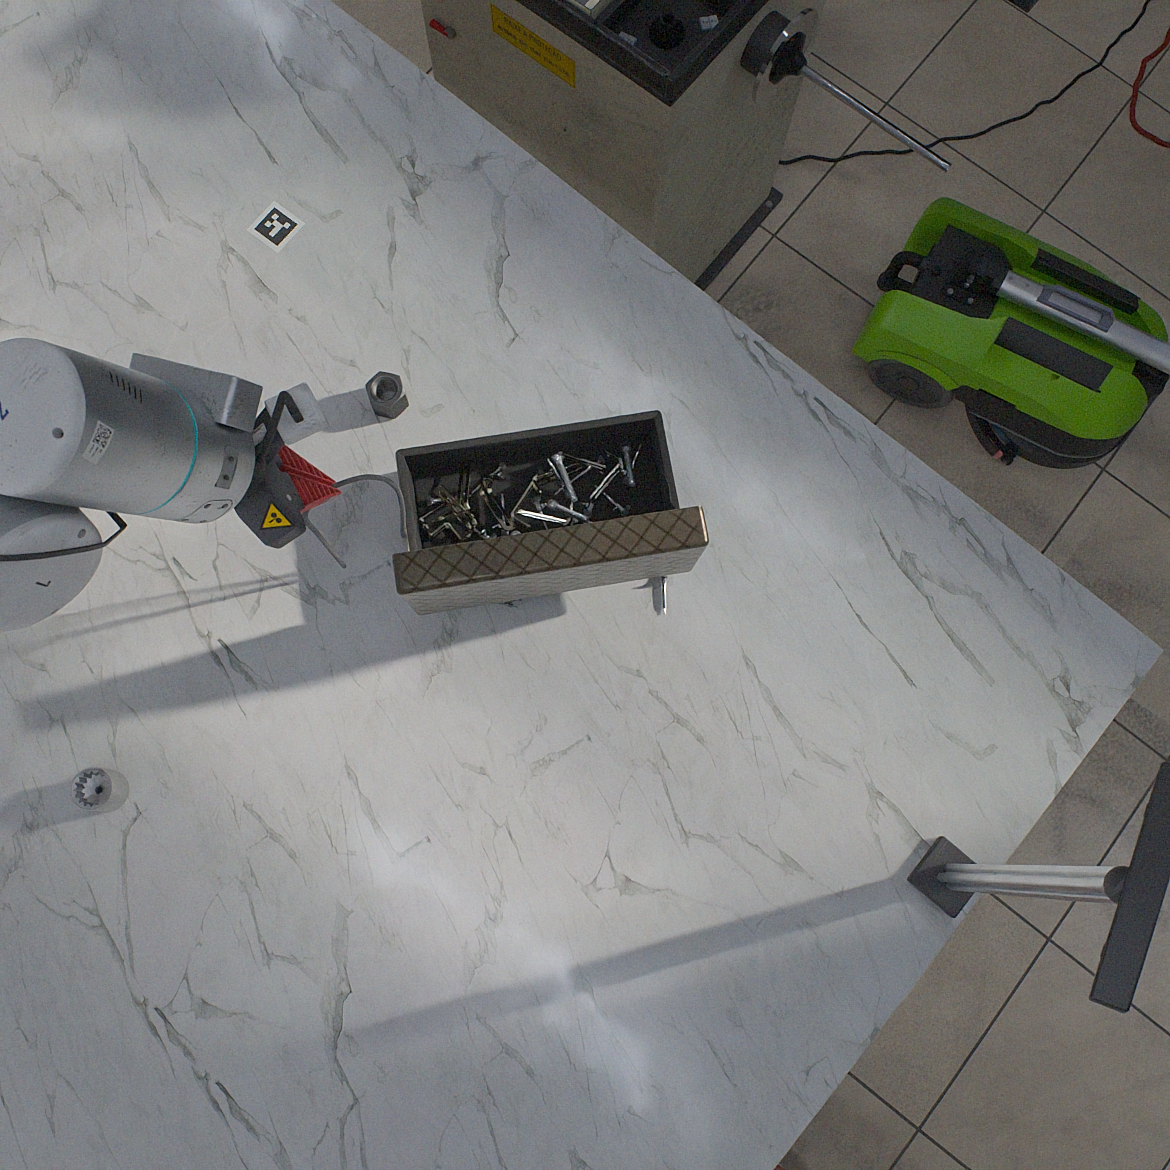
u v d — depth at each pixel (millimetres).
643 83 1522
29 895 1188
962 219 2077
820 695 1246
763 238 2373
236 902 1189
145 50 1429
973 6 2516
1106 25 2512
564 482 1268
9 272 1355
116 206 1376
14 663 1245
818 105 2449
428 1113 1143
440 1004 1167
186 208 1376
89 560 775
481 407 1321
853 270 2358
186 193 1381
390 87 1418
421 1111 1144
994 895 2070
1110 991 750
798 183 2404
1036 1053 2005
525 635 1258
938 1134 1973
